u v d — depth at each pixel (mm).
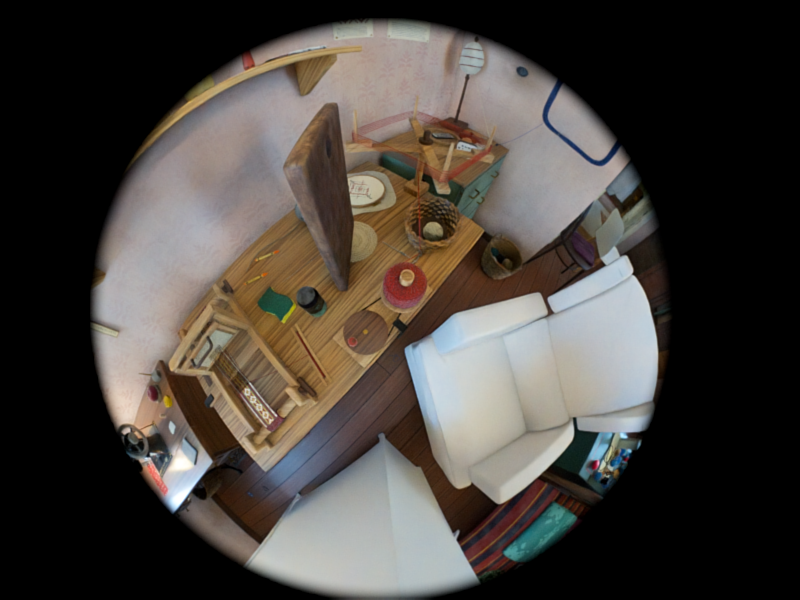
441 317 1312
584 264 985
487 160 512
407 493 523
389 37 245
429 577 140
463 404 698
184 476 320
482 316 623
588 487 491
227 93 186
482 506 892
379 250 603
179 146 199
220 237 506
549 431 584
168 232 326
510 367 773
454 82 616
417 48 329
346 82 379
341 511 472
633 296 323
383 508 378
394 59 359
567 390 572
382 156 837
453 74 551
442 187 415
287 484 942
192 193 326
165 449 339
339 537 322
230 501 817
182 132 177
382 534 275
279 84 262
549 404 610
